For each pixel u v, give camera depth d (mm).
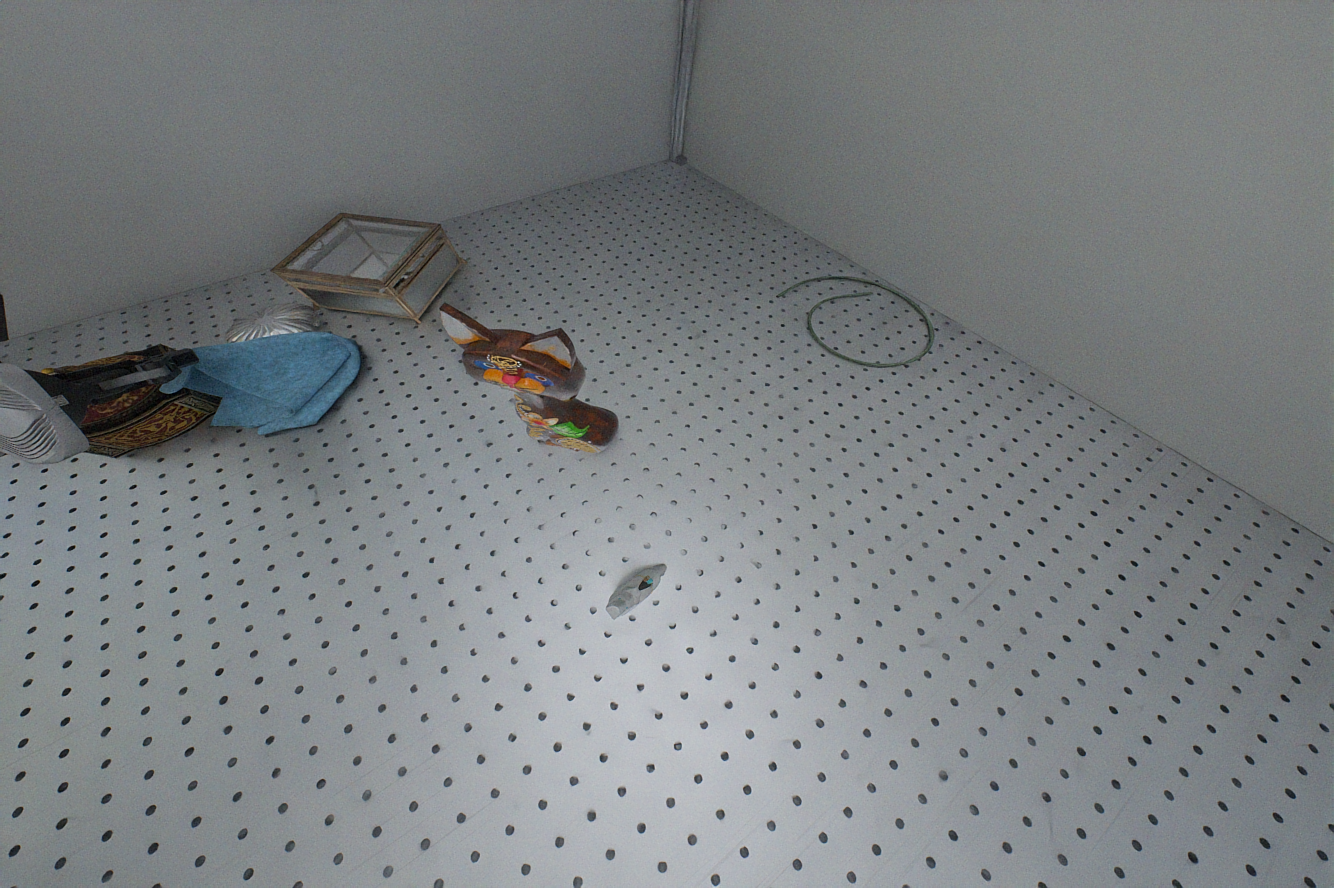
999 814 319
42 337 594
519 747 338
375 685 360
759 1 593
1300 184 335
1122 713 357
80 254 553
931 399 553
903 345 610
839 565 425
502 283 680
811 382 567
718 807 318
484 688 360
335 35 503
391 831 308
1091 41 377
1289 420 417
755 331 623
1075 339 526
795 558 429
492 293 665
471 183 751
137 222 555
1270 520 460
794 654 379
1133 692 365
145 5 416
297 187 616
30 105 431
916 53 484
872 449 506
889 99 534
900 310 655
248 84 500
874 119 563
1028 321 558
